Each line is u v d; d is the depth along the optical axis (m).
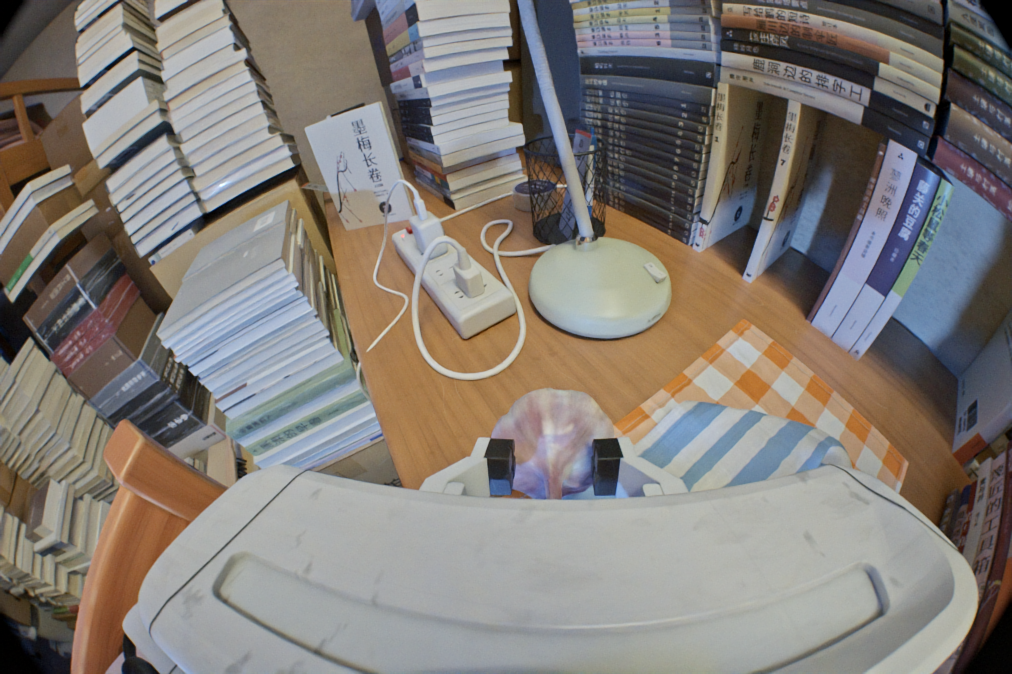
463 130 0.470
